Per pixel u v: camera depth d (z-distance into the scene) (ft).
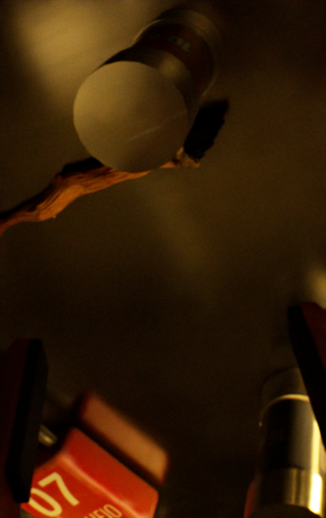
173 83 0.442
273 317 0.704
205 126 0.622
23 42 0.658
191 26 0.578
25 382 0.355
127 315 0.736
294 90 0.625
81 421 0.801
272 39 0.614
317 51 0.610
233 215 0.676
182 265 0.704
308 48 0.610
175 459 0.795
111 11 0.633
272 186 0.658
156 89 0.446
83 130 0.464
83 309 0.745
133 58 0.451
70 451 0.759
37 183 0.705
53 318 0.756
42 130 0.684
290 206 0.661
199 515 0.822
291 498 0.547
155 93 0.447
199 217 0.683
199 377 0.746
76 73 0.658
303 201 0.657
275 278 0.689
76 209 0.706
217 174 0.665
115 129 0.460
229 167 0.660
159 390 0.763
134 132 0.458
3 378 0.355
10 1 0.647
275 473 0.580
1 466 0.292
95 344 0.757
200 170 0.667
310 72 0.617
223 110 0.643
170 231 0.694
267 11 0.607
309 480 0.570
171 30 0.551
